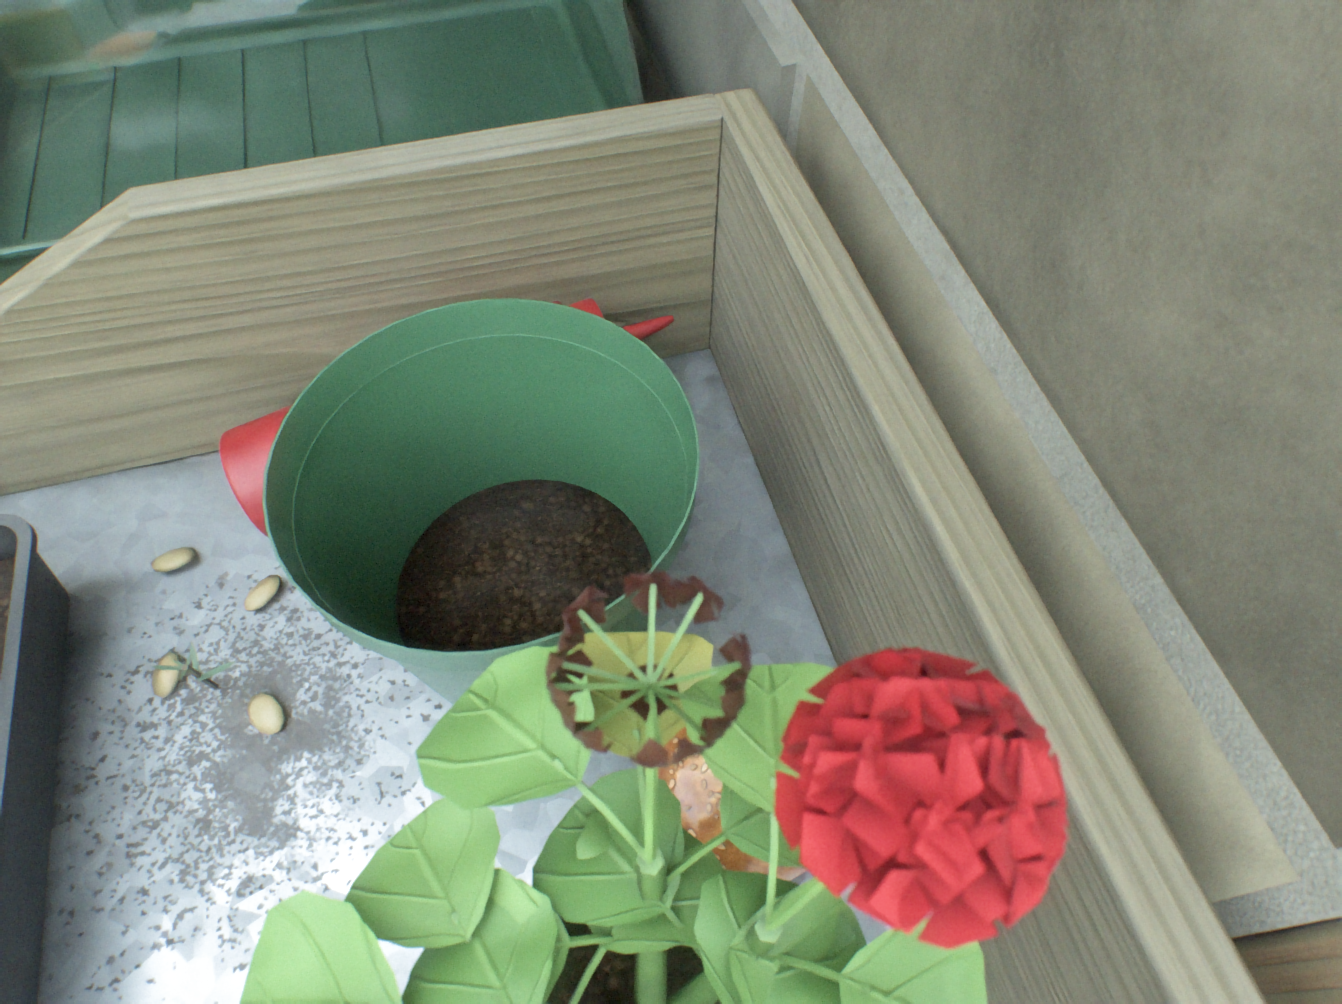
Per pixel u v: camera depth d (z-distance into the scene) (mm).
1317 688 179
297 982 181
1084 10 196
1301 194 156
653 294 427
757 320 375
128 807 343
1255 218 166
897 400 275
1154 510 215
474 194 353
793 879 330
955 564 245
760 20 393
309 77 564
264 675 372
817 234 317
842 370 292
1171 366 197
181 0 556
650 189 375
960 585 243
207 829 338
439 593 357
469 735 178
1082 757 215
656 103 359
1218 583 199
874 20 294
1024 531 274
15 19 540
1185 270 186
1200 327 186
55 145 526
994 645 232
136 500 420
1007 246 250
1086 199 211
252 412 419
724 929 195
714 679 187
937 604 260
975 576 242
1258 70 158
